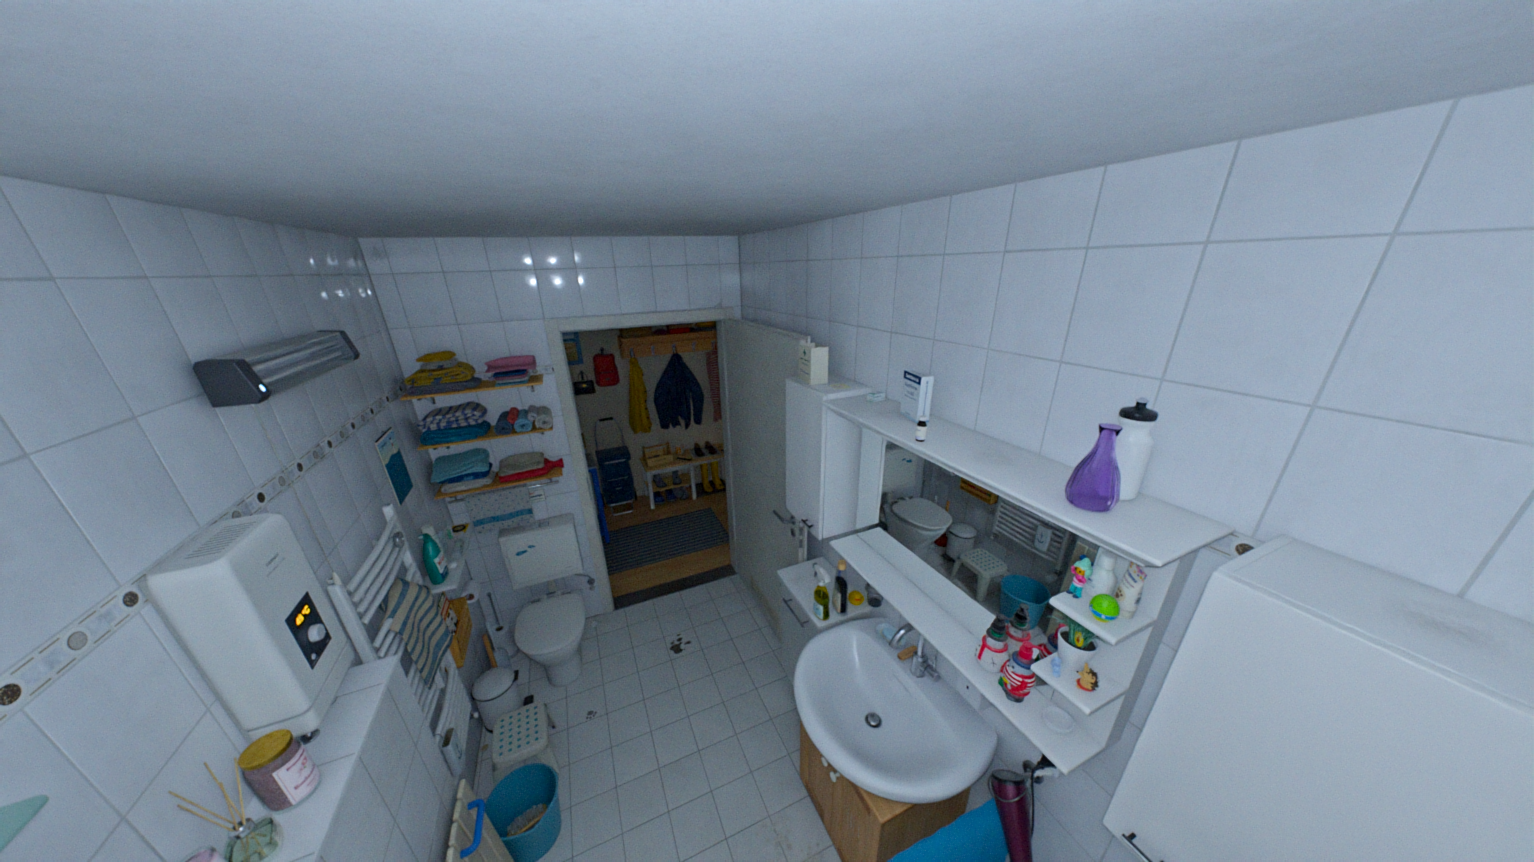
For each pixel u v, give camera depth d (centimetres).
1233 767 69.3
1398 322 61.7
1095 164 89.3
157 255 95.6
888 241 150.6
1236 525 81.2
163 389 91.0
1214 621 68.3
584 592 304.2
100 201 85.3
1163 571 87.0
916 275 141.7
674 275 258.1
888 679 169.5
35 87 40.2
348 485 153.4
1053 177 99.3
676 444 476.4
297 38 33.4
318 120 50.8
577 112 50.9
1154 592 89.1
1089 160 85.3
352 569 146.1
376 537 165.8
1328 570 66.8
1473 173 55.0
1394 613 58.6
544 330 240.9
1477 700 48.2
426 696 162.6
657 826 194.1
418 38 34.0
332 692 106.2
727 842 188.1
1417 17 35.5
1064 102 52.6
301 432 133.2
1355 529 68.5
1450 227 57.0
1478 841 49.8
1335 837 60.2
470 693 231.9
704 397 471.0
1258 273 73.1
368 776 104.3
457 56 36.9
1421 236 59.0
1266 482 76.6
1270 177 70.1
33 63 35.9
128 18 30.2
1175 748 76.4
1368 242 62.8
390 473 185.5
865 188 109.6
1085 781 118.3
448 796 143.5
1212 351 80.0
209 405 101.7
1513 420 55.4
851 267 171.5
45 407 70.2
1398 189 59.9
